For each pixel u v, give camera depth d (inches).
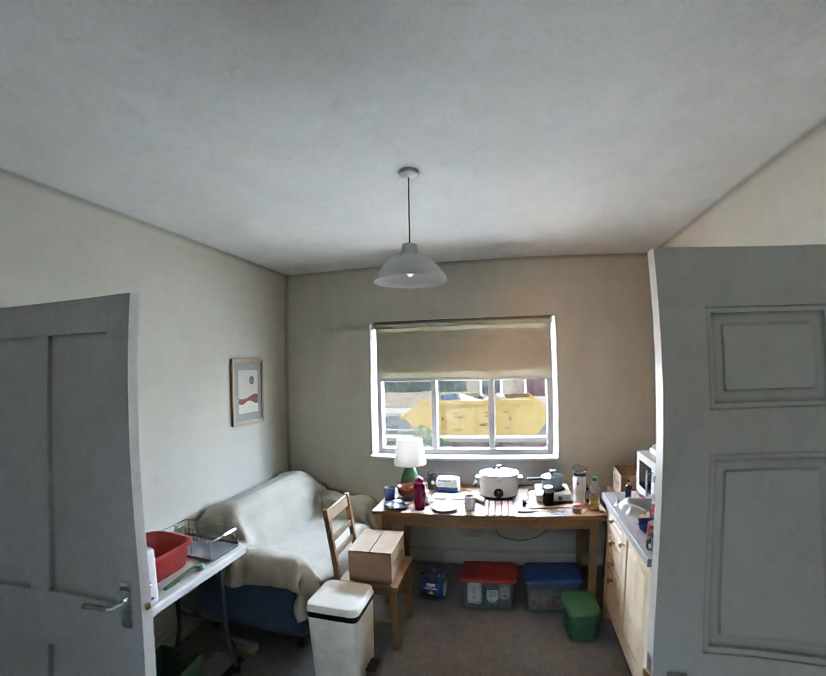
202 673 76.93
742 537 30.60
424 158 66.09
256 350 130.90
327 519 92.37
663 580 31.70
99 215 73.03
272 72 41.94
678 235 103.27
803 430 29.72
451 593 113.60
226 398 114.55
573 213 92.10
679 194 77.40
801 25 34.43
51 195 63.44
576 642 86.51
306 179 71.83
